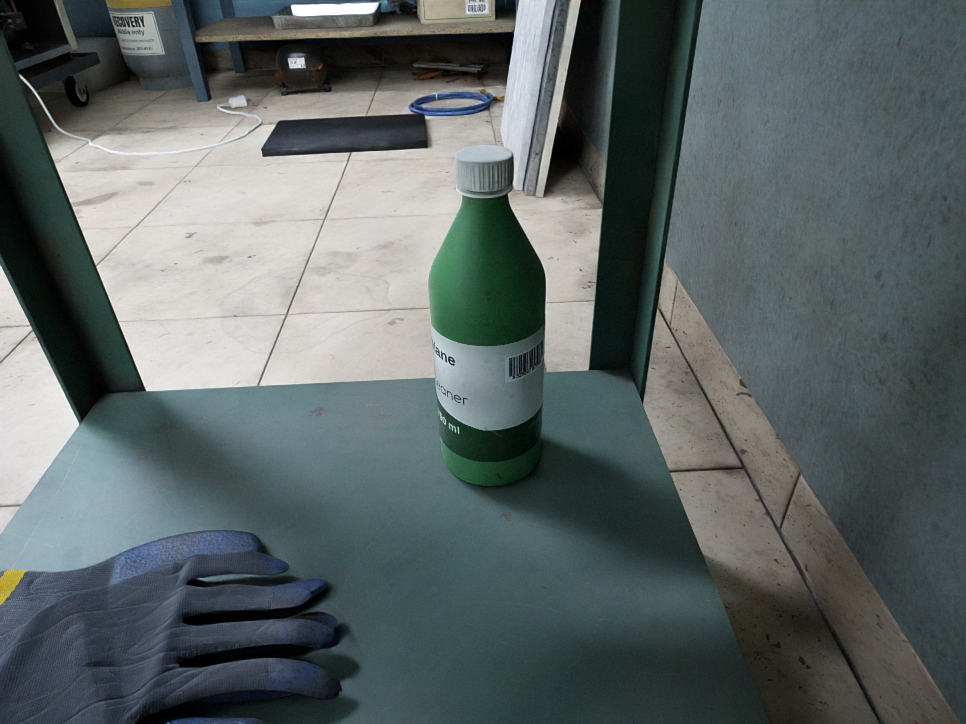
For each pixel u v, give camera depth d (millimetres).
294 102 2286
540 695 328
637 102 437
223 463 474
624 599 373
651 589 378
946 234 420
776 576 625
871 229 497
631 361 558
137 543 415
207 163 1733
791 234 617
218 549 402
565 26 1283
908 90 449
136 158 1785
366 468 466
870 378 506
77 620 348
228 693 326
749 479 751
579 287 1114
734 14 719
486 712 322
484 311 365
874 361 500
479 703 326
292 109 2203
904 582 477
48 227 467
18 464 780
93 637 340
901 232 463
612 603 371
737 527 676
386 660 346
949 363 423
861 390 519
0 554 410
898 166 463
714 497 711
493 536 413
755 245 694
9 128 428
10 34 1970
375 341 988
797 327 614
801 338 608
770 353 671
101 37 2594
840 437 551
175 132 1996
